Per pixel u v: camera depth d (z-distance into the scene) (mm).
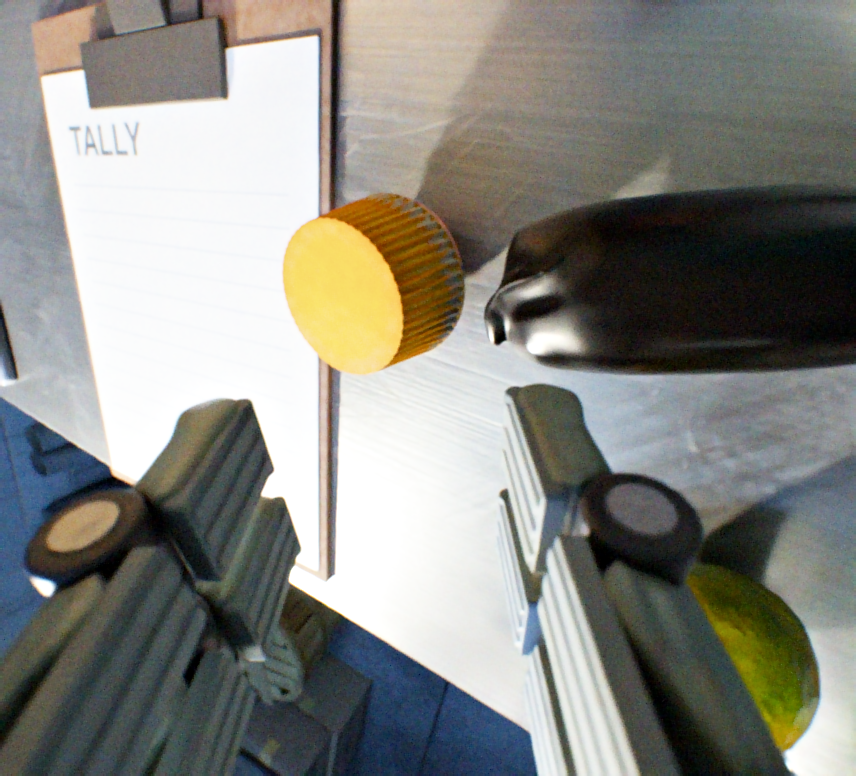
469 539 216
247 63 193
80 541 56
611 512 55
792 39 117
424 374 202
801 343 88
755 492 153
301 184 198
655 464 166
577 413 74
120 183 255
